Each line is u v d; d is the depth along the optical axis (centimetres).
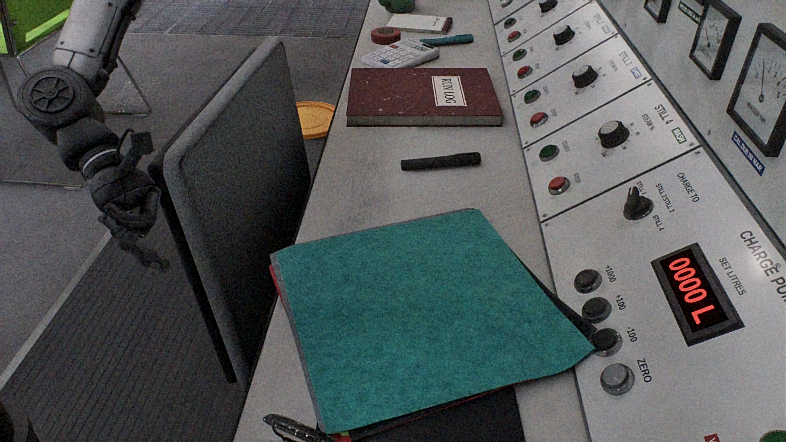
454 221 78.3
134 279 182.4
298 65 322.1
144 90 295.6
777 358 47.8
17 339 163.0
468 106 103.5
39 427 140.3
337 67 319.9
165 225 204.5
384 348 60.1
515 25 134.7
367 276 69.5
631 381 53.7
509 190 86.0
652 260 62.7
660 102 81.3
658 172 71.6
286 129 99.6
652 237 64.9
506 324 62.9
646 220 67.3
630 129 81.1
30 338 163.0
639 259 63.8
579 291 65.5
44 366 155.1
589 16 114.3
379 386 56.3
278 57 96.9
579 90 96.9
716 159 67.9
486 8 156.0
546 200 81.4
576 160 83.7
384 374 57.5
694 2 74.3
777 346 48.5
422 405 54.6
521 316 64.2
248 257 84.1
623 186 73.7
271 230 93.9
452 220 78.5
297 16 393.0
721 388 48.8
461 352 59.7
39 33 210.9
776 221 55.4
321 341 60.9
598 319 61.0
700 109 71.5
